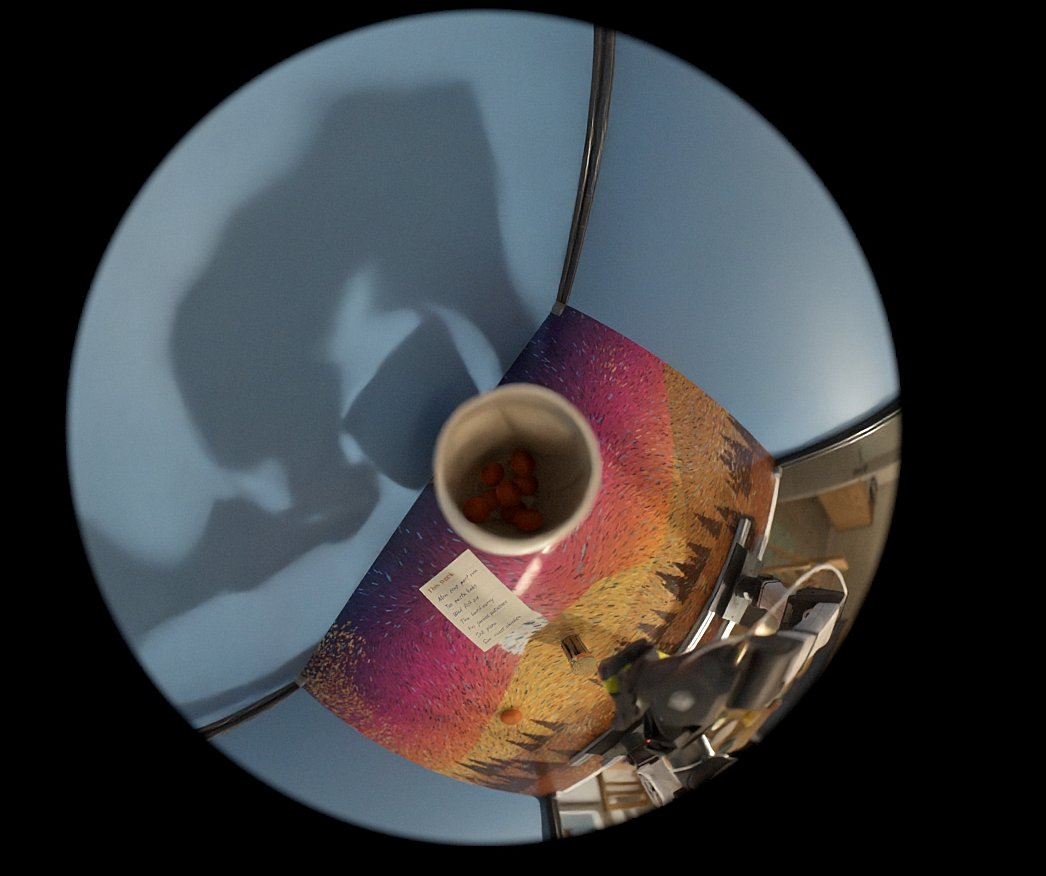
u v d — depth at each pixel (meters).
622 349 0.645
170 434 0.070
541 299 0.555
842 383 0.154
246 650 0.166
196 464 0.094
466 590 0.484
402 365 0.265
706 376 0.546
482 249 0.257
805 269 0.127
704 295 0.381
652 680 0.144
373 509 0.382
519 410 0.309
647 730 0.124
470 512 0.451
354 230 0.123
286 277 0.104
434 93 0.067
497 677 0.406
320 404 0.188
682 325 0.490
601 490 0.535
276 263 0.093
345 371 0.196
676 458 0.541
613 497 0.527
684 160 0.169
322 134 0.053
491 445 0.490
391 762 0.241
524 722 0.346
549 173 0.244
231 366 0.100
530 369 0.637
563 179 0.282
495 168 0.174
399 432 0.337
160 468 0.065
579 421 0.223
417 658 0.429
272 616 0.220
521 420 0.317
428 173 0.130
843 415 0.176
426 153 0.113
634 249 0.416
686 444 0.549
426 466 0.500
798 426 0.350
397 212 0.139
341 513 0.299
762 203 0.118
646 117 0.132
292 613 0.269
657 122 0.130
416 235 0.170
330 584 0.358
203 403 0.089
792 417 0.359
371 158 0.089
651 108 0.108
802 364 0.256
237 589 0.150
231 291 0.077
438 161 0.126
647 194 0.284
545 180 0.250
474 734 0.334
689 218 0.267
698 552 0.458
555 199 0.309
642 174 0.251
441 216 0.175
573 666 0.323
